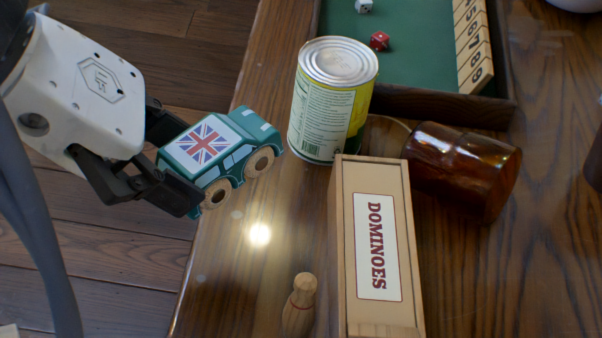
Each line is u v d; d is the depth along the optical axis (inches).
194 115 81.38
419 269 30.02
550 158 34.86
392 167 30.66
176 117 26.86
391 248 27.97
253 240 30.16
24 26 23.02
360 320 25.82
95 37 88.20
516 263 30.69
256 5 95.24
